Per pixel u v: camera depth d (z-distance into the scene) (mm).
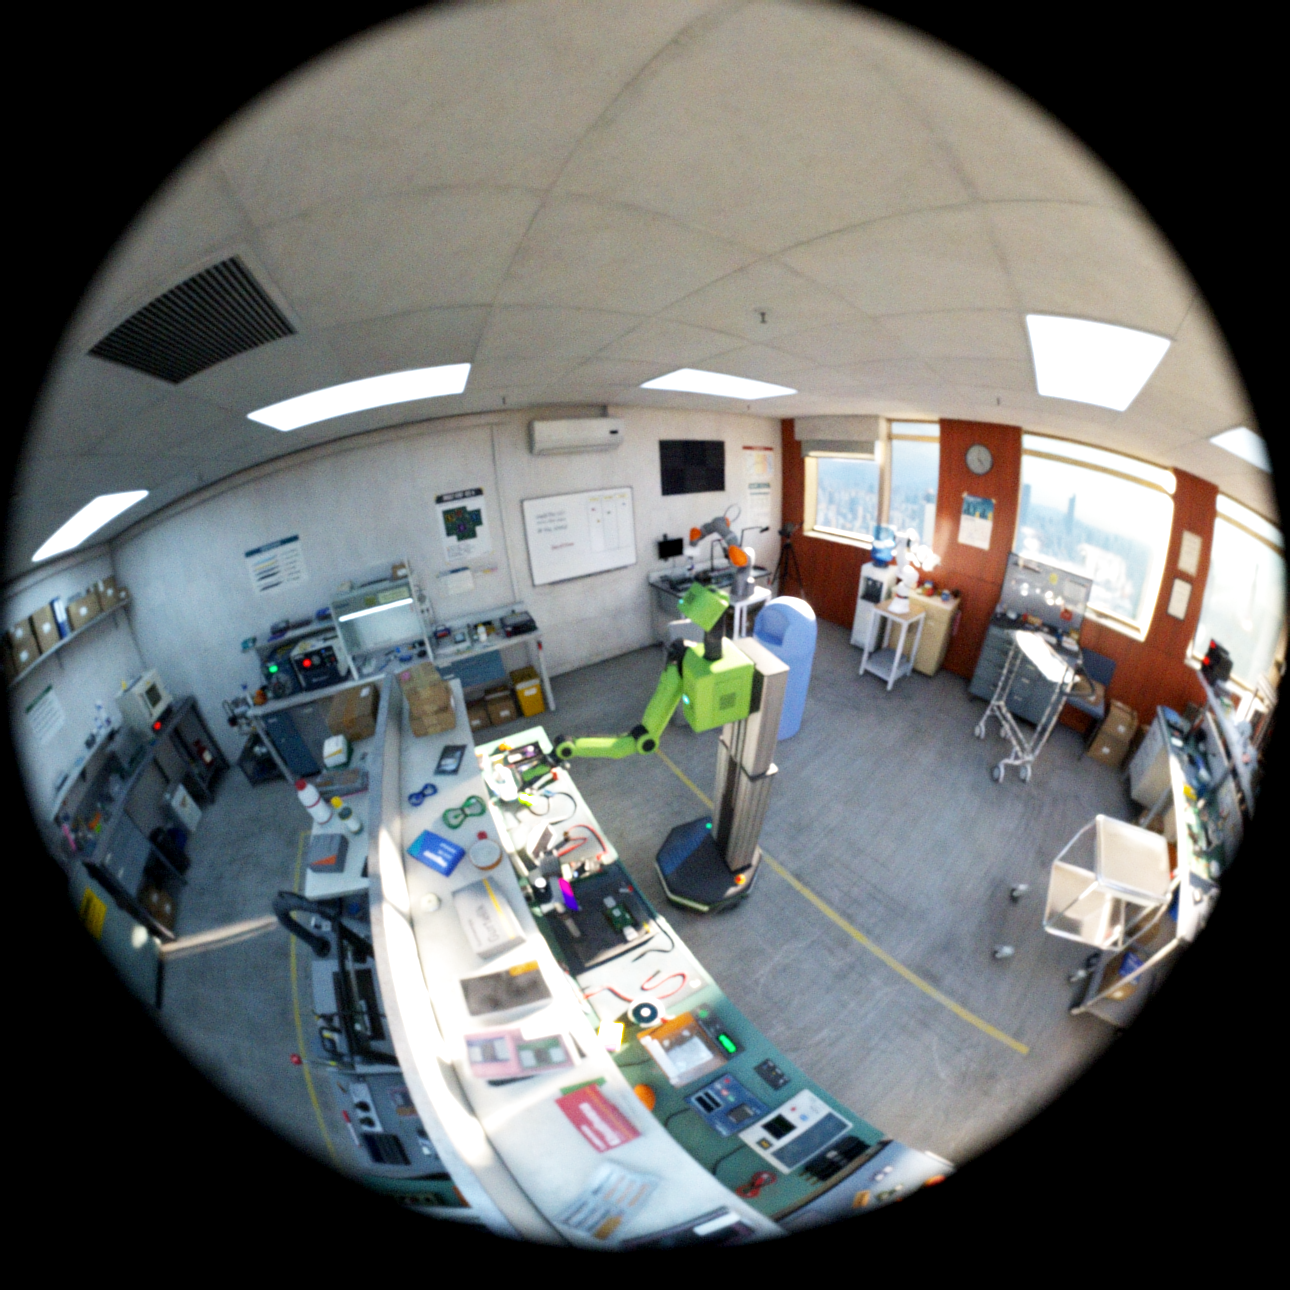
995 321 589
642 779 2393
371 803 706
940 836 1505
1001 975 535
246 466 1614
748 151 271
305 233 229
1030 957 507
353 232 306
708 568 4301
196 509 1448
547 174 332
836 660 3599
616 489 3474
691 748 2652
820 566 4444
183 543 1424
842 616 4309
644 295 946
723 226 536
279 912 452
